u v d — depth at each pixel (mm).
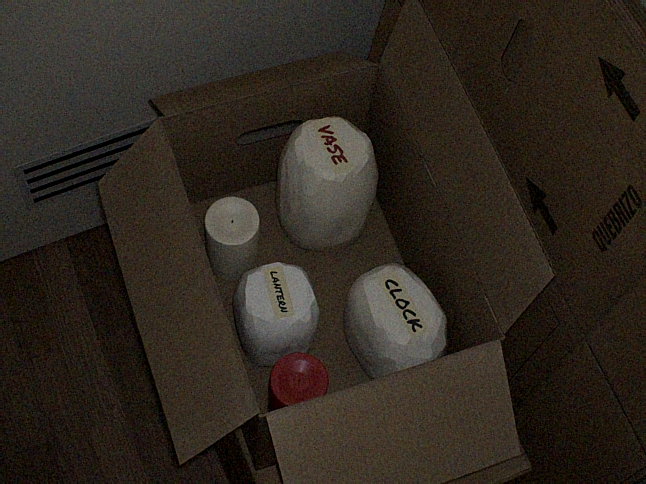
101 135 1537
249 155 1315
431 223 1203
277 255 1346
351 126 1218
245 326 1182
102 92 1446
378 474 1065
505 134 1186
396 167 1276
